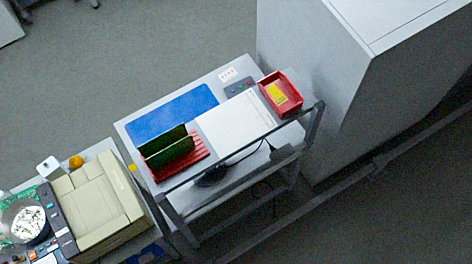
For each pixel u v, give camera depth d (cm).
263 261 291.6
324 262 290.7
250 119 183.4
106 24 370.6
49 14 376.1
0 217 215.1
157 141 169.5
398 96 219.9
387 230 298.1
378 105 212.7
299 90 188.5
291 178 279.9
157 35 365.2
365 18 159.0
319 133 234.9
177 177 174.1
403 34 155.9
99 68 353.6
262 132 180.9
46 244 204.5
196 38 363.3
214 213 304.9
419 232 297.1
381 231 297.9
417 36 159.7
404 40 155.4
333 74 184.4
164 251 276.0
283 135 230.0
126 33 366.6
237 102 186.7
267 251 294.1
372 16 159.3
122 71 352.1
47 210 193.1
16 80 350.8
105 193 199.0
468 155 318.1
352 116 203.0
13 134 332.0
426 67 203.2
